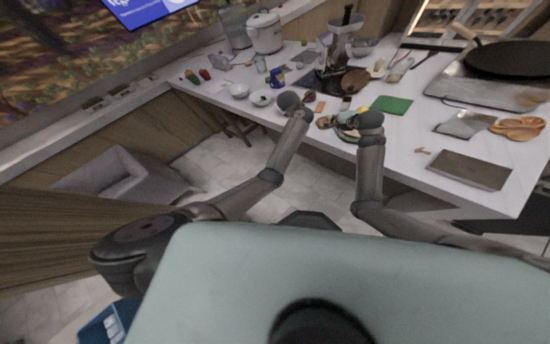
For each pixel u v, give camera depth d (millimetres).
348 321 89
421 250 112
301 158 1755
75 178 1244
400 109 734
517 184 504
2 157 1191
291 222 1177
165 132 1713
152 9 1154
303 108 418
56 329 1300
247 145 1924
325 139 735
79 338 434
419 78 837
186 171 1959
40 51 1088
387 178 1107
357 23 639
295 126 427
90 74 1306
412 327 87
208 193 1731
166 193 1312
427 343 83
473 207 524
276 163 463
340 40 730
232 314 104
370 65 974
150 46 1436
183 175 1933
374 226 369
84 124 1234
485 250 185
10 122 1197
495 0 1800
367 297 96
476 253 111
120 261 160
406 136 667
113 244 173
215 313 106
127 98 1341
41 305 1422
